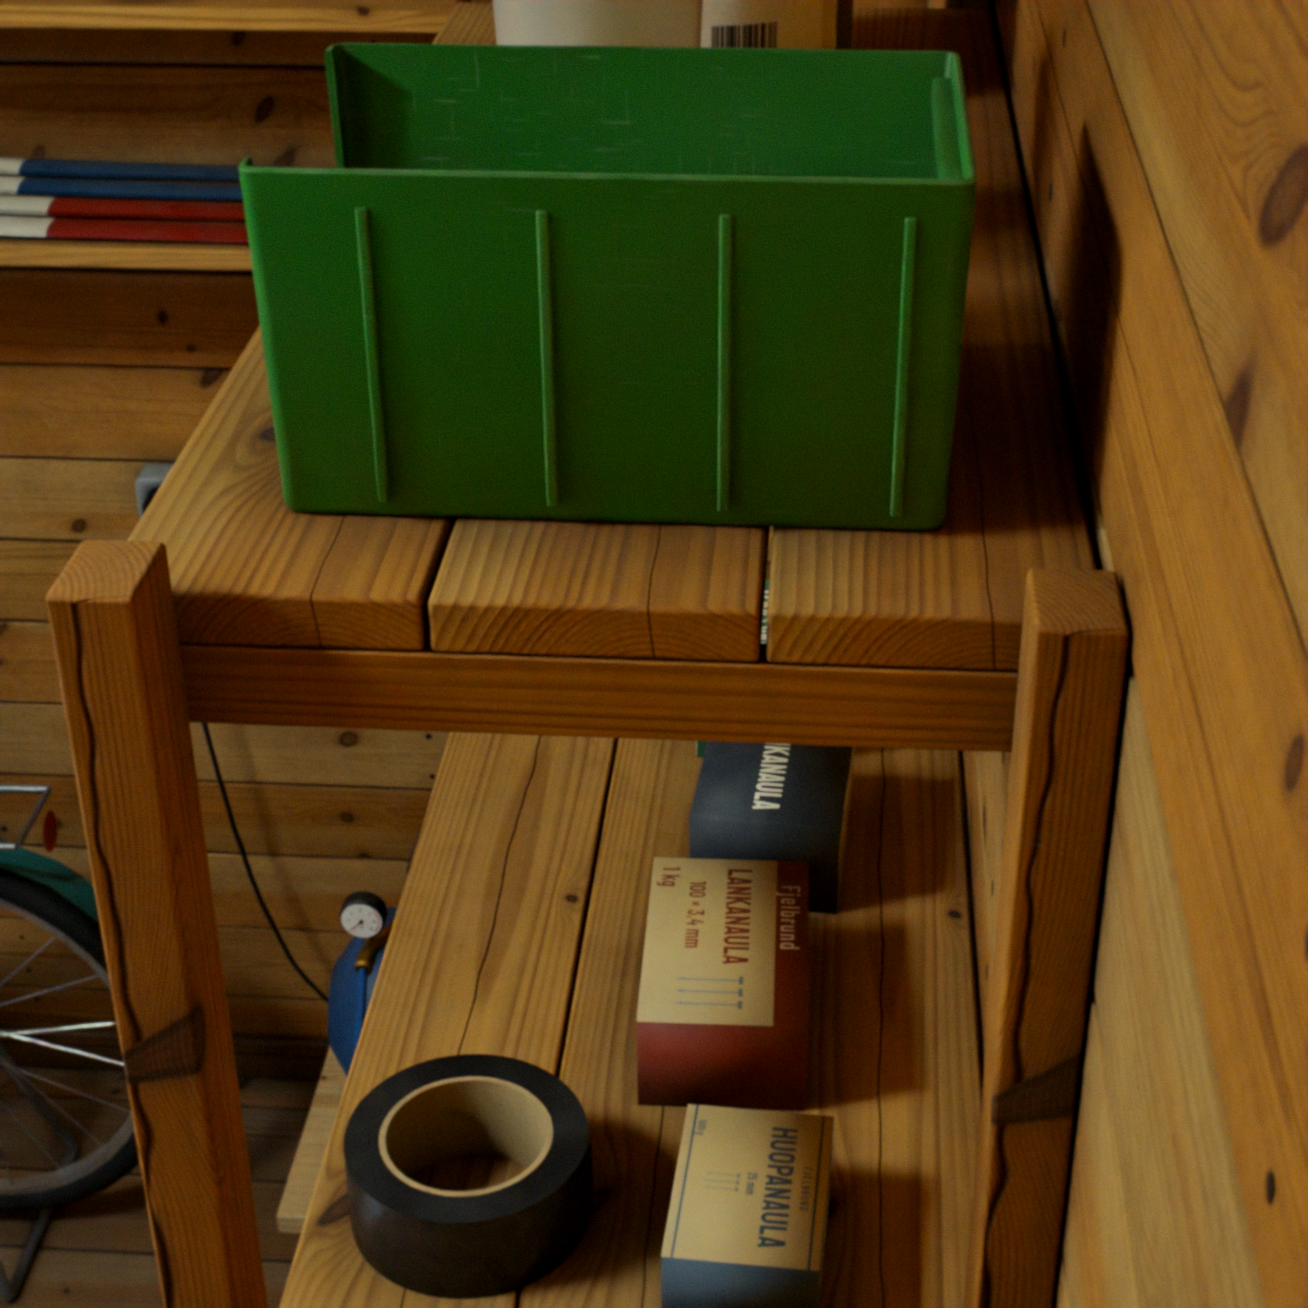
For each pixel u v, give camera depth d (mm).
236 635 737
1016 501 782
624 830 1352
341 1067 2967
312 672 740
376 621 730
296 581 736
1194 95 589
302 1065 3227
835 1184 1091
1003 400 856
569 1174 1030
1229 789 503
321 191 713
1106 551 741
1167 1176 572
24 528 2827
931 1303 1024
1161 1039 589
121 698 704
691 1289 998
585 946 1254
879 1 2408
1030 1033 742
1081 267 837
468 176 707
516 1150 1102
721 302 720
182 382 2706
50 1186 2947
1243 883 483
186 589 732
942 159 740
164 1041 775
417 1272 1025
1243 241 512
